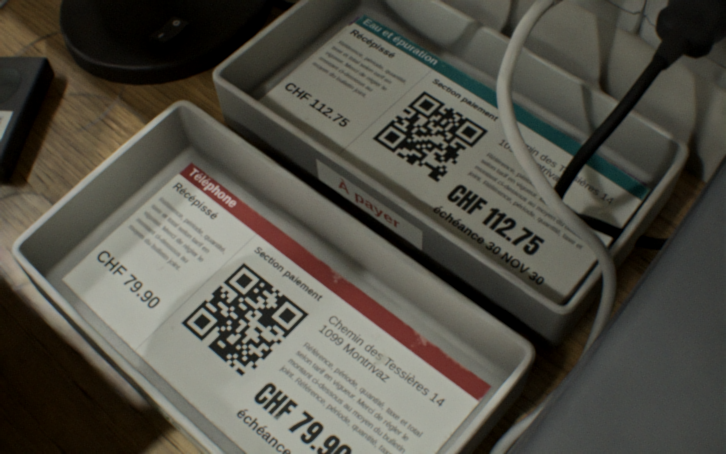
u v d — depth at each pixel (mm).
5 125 483
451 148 470
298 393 400
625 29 421
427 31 514
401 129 478
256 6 532
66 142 499
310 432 389
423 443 383
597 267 388
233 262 441
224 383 404
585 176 456
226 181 471
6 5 575
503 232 439
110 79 521
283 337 416
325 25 525
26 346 424
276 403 397
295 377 404
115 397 407
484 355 404
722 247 225
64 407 405
